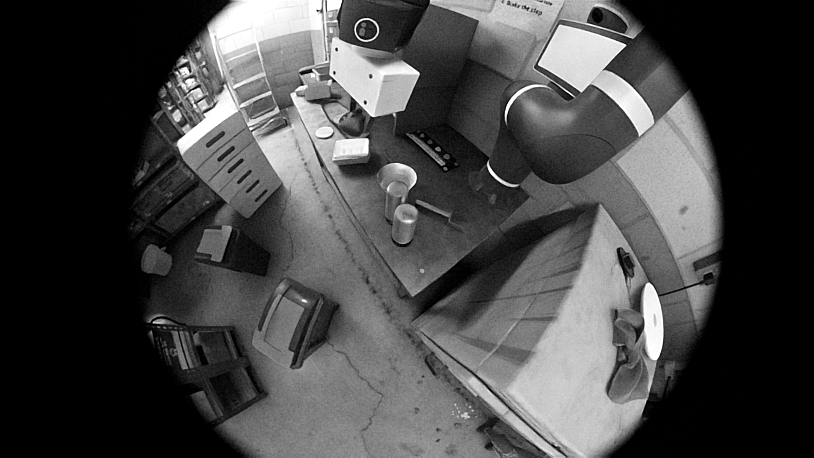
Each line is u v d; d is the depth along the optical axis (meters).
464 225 0.494
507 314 0.328
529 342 0.197
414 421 0.751
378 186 0.504
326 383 0.780
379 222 0.450
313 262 1.162
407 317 1.125
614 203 0.363
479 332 0.343
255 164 1.012
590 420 0.107
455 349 0.339
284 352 0.495
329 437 0.562
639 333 0.160
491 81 0.482
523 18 0.253
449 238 0.468
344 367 0.869
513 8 0.246
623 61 0.075
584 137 0.159
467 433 0.727
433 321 0.722
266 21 0.792
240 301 0.857
